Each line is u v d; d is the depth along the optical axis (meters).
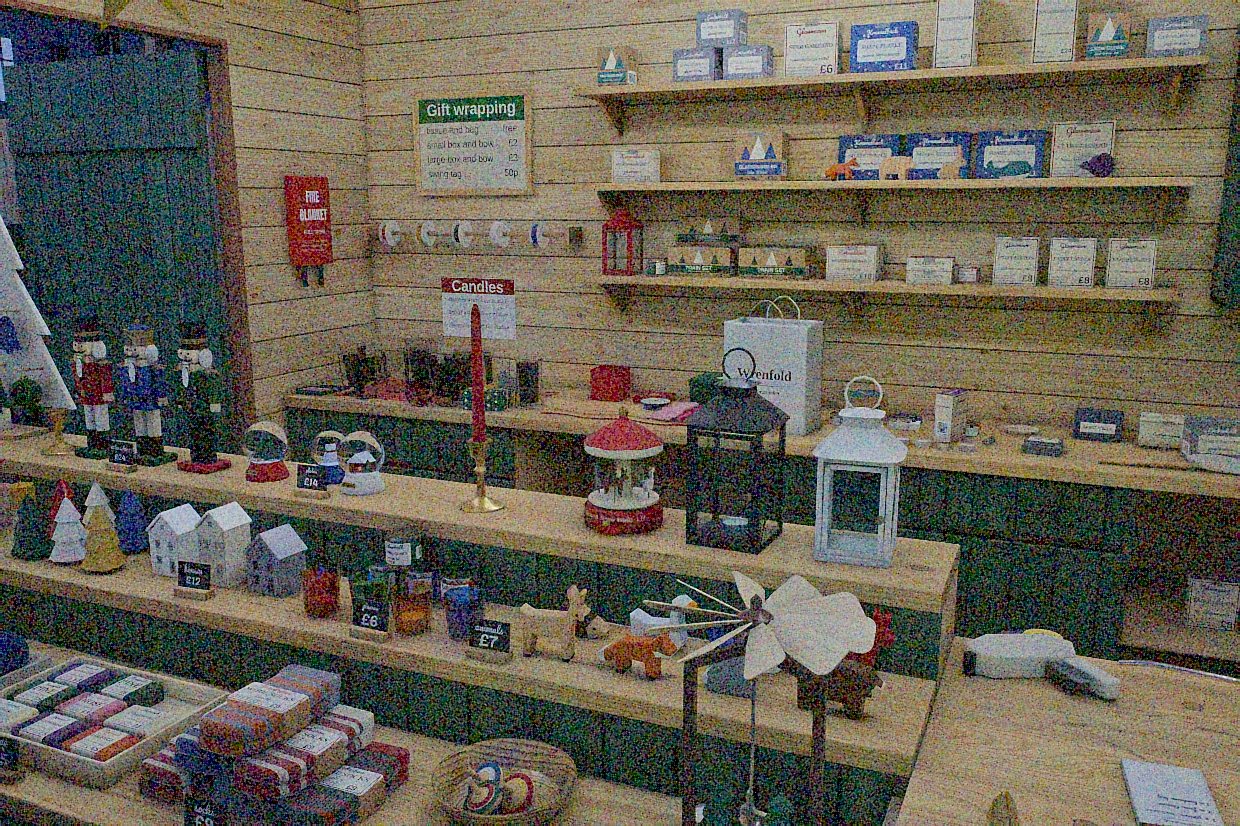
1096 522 2.468
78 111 3.321
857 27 2.785
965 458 2.552
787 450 2.733
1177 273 2.737
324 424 3.378
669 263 3.164
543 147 3.415
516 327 3.589
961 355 3.001
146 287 3.337
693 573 1.435
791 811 1.065
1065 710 1.285
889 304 3.057
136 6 2.774
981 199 2.898
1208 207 2.680
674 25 3.158
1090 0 2.698
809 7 2.987
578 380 3.530
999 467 2.521
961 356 3.002
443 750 1.387
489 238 3.564
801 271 2.996
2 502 1.954
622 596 1.489
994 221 2.896
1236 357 2.719
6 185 4.602
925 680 1.323
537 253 3.500
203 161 3.126
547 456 3.301
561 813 1.243
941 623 1.320
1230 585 2.521
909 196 2.975
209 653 1.573
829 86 2.878
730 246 3.148
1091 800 1.092
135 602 1.619
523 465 3.159
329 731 1.279
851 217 3.053
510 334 3.600
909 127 2.939
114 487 1.882
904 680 1.323
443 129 3.541
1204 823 1.034
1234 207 2.418
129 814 1.243
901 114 2.941
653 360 3.402
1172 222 2.719
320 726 1.291
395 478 1.841
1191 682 1.359
